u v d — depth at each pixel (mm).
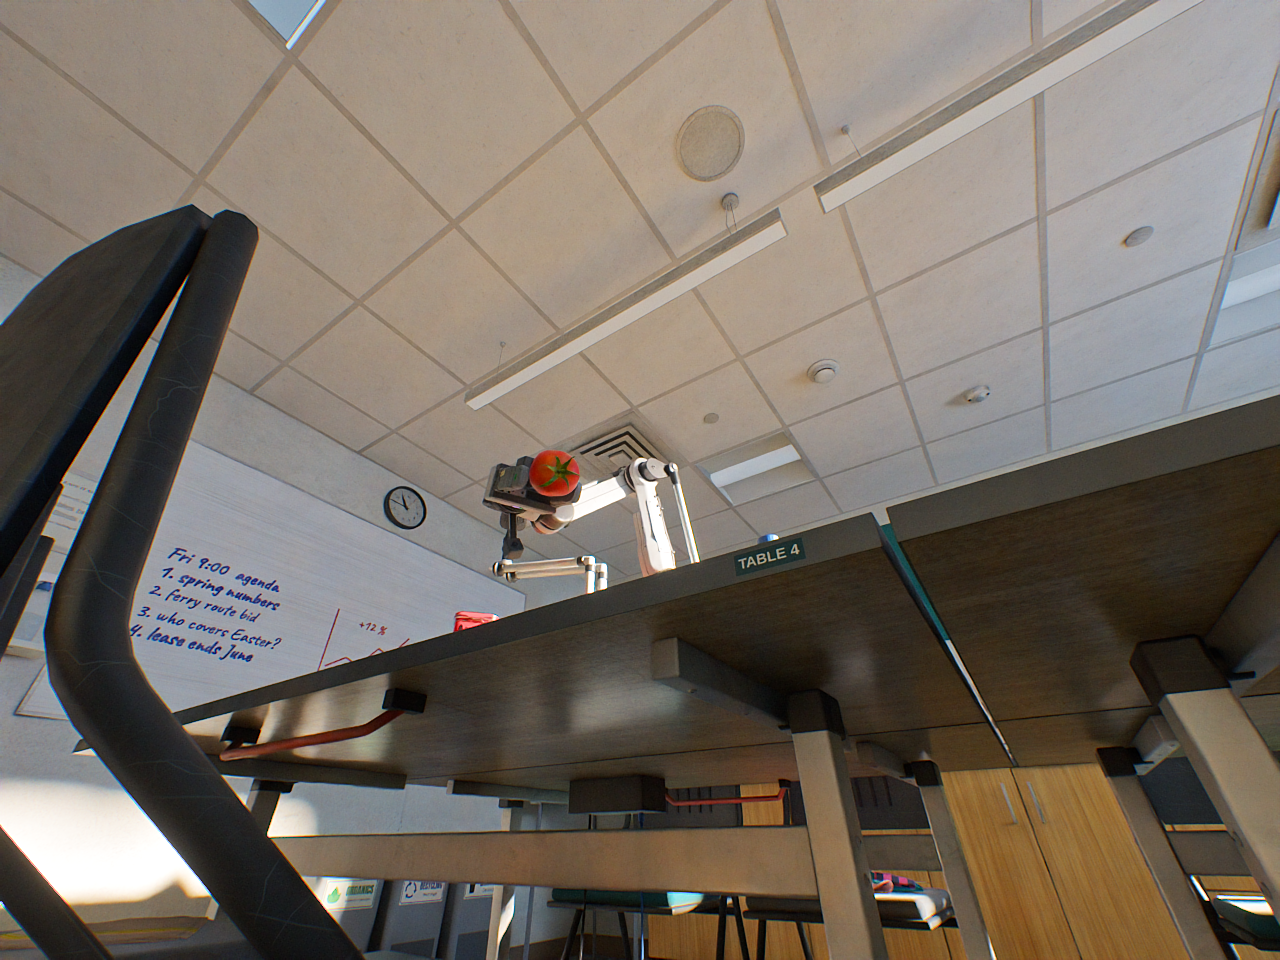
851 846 492
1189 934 805
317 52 1535
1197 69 1577
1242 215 1943
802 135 1720
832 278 2155
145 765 181
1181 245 2042
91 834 1765
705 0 1444
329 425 2895
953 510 308
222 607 2275
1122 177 1831
